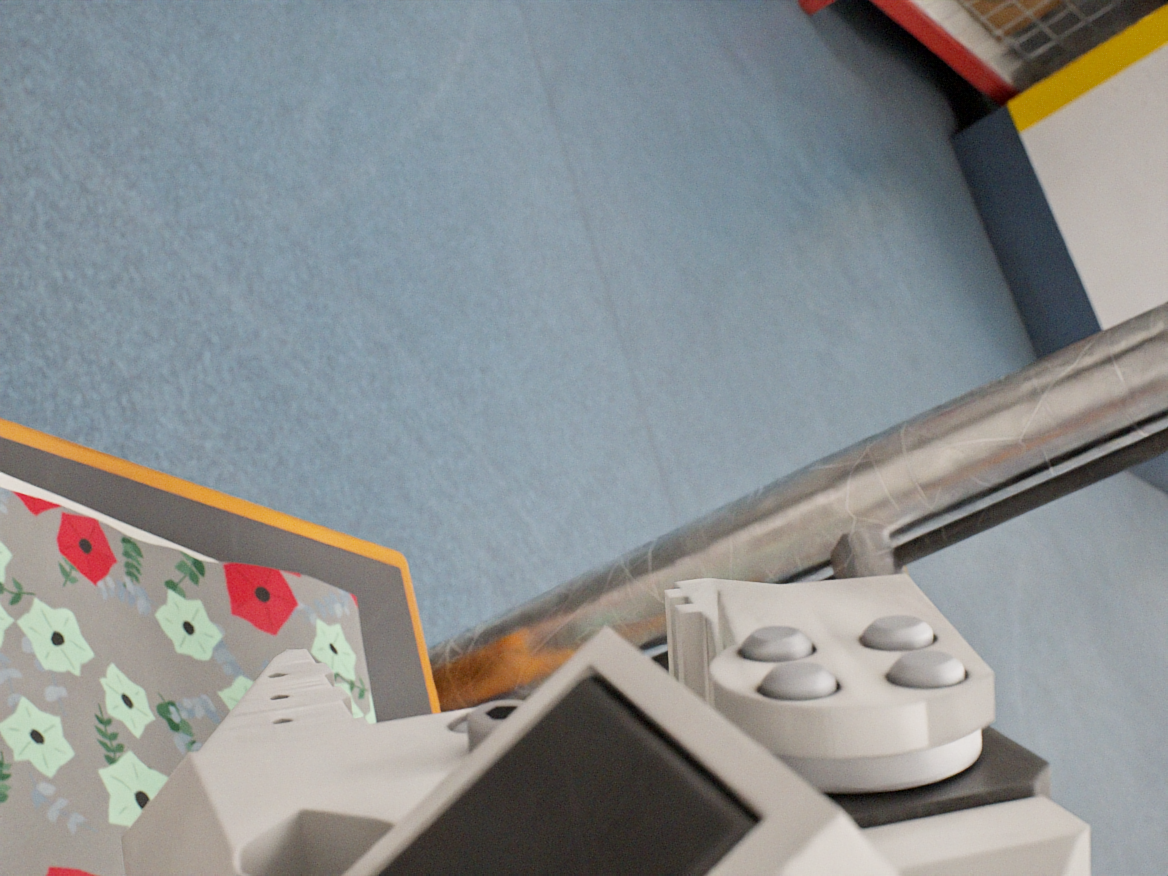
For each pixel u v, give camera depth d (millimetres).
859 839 103
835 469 541
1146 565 2941
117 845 418
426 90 1872
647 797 116
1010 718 2268
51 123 1410
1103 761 2435
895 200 2812
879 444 538
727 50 2561
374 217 1694
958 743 164
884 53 3110
